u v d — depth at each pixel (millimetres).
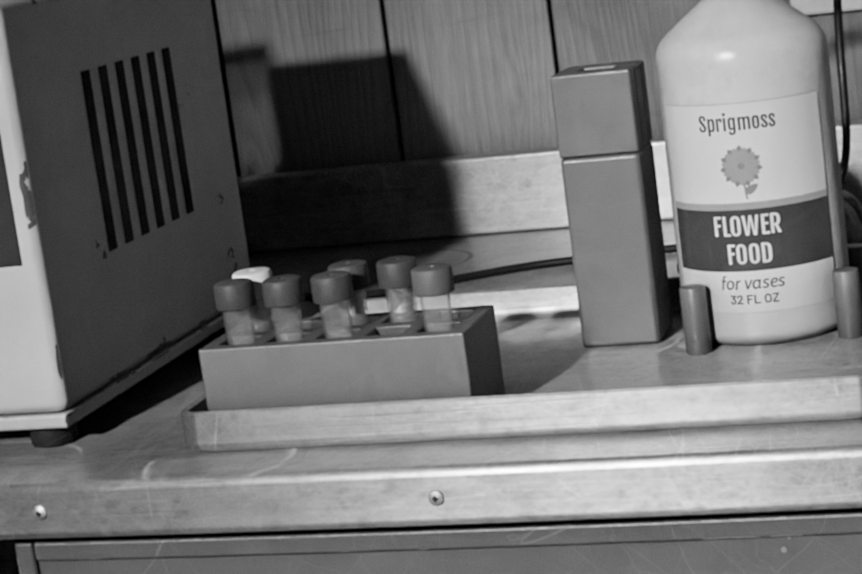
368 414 978
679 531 932
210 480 969
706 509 903
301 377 994
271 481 960
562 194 1507
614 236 1089
